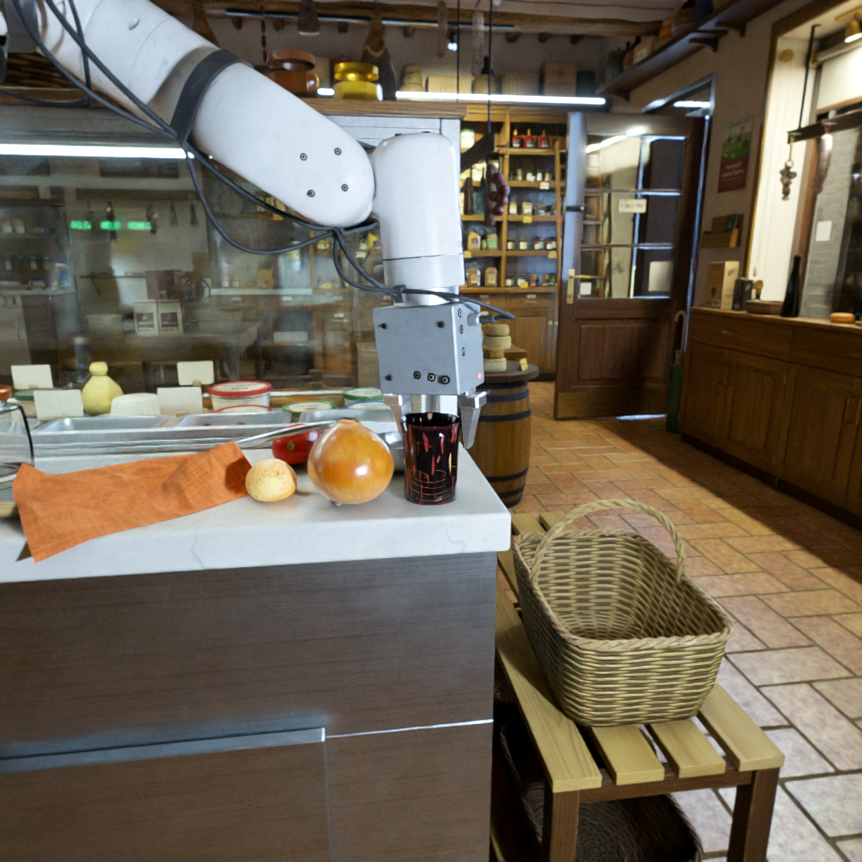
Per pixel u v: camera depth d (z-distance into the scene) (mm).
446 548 611
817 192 3341
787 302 3150
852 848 1277
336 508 625
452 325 578
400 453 700
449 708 716
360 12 4430
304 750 677
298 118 495
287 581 651
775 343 3215
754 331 3374
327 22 5611
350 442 605
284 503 638
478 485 689
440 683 706
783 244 3969
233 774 673
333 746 707
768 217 3912
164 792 666
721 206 4244
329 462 599
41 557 543
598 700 876
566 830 837
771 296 4043
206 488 655
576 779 816
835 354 2831
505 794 1294
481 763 740
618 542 1189
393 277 587
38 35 475
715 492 3255
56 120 706
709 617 942
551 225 6347
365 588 665
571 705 900
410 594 674
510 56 5926
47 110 700
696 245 4553
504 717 1345
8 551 554
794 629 2037
